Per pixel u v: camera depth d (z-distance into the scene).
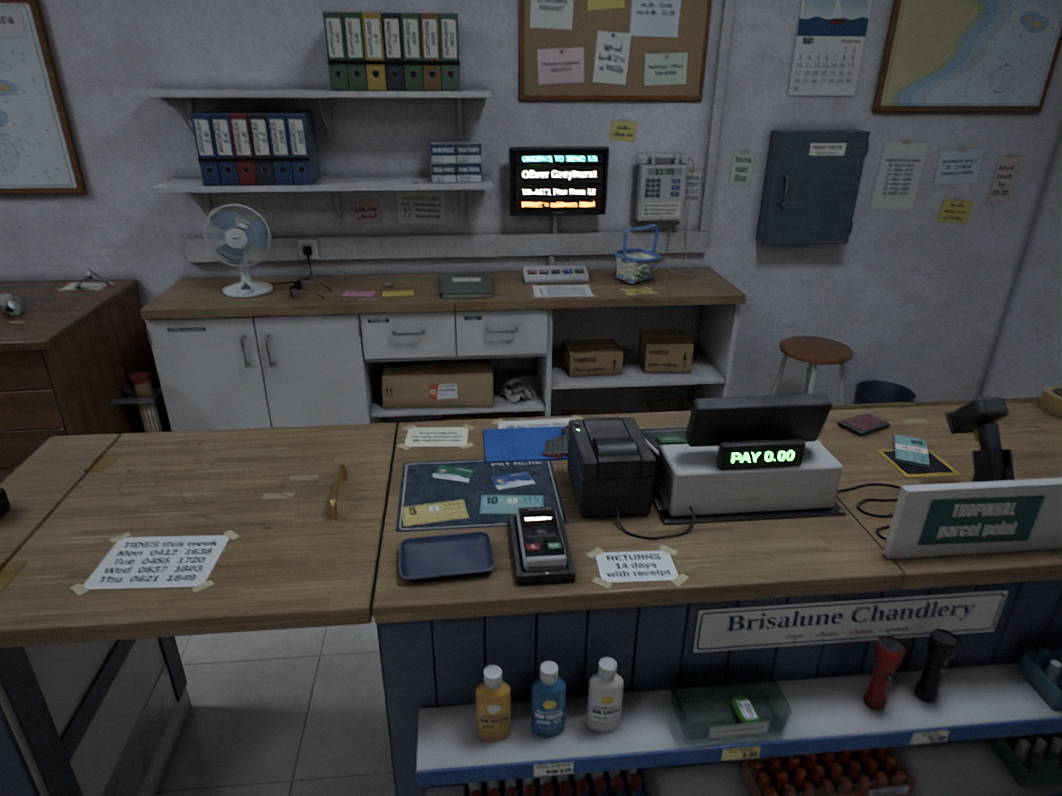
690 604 1.310
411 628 1.269
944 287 3.494
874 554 1.320
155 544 1.338
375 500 1.478
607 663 1.252
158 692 1.892
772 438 1.407
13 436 2.534
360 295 2.866
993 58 3.030
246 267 2.867
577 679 1.364
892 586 1.281
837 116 3.092
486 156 3.022
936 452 1.674
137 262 3.069
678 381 3.098
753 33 2.916
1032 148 3.237
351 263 3.161
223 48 2.755
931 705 1.363
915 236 3.365
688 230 3.238
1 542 1.342
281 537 1.360
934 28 2.955
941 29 2.959
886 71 3.010
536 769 1.232
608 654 1.342
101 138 2.849
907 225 3.338
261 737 2.023
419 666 1.310
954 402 1.925
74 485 1.530
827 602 1.337
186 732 2.038
